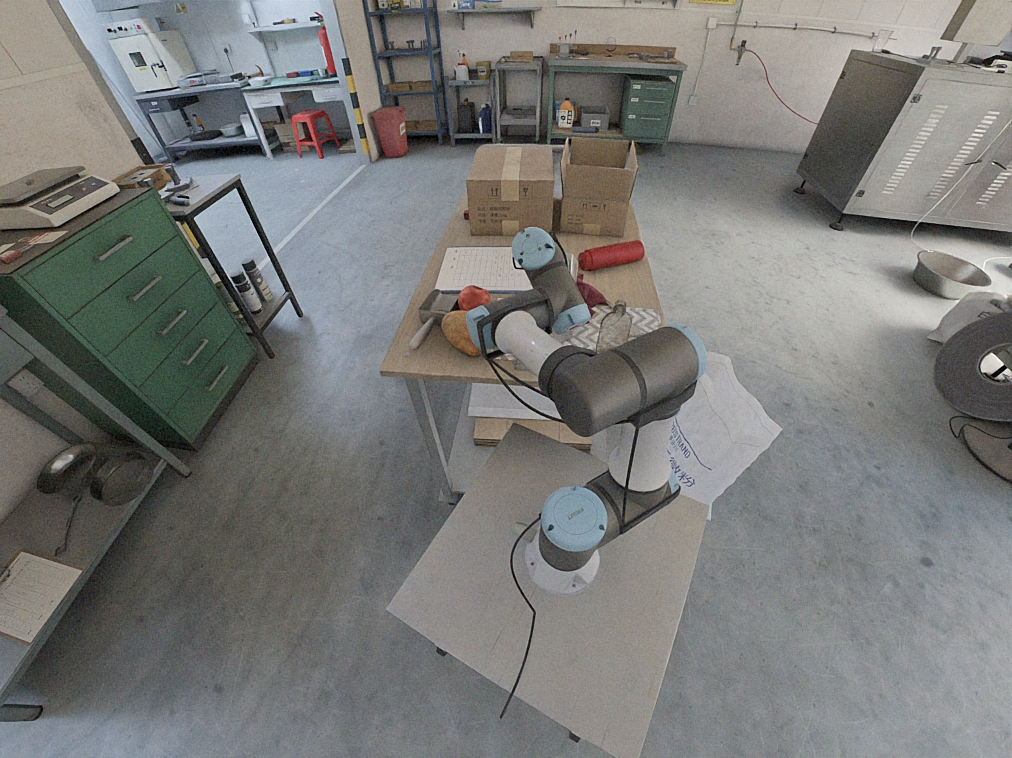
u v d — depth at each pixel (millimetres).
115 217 1092
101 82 1335
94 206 1117
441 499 1272
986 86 1928
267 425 1609
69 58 1216
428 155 3911
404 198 3148
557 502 526
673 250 2504
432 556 675
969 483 1334
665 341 409
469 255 1051
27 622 931
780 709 926
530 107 3981
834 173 2710
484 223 1103
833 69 3426
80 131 1294
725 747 881
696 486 1195
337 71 3166
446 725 936
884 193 2480
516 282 959
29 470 1232
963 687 919
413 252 2529
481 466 1302
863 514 1279
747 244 2575
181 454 1511
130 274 1161
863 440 1489
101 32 3546
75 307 1004
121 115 1432
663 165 3631
